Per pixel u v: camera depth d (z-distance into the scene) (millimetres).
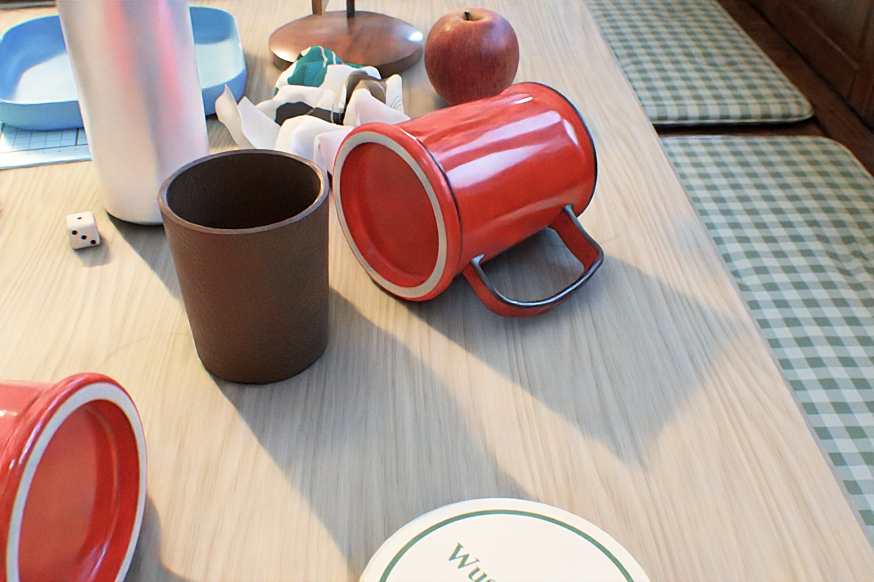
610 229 549
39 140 628
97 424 333
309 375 441
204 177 432
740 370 447
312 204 397
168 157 516
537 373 444
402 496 381
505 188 461
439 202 432
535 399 429
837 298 942
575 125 498
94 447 332
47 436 285
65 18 475
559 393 433
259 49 770
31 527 296
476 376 442
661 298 494
